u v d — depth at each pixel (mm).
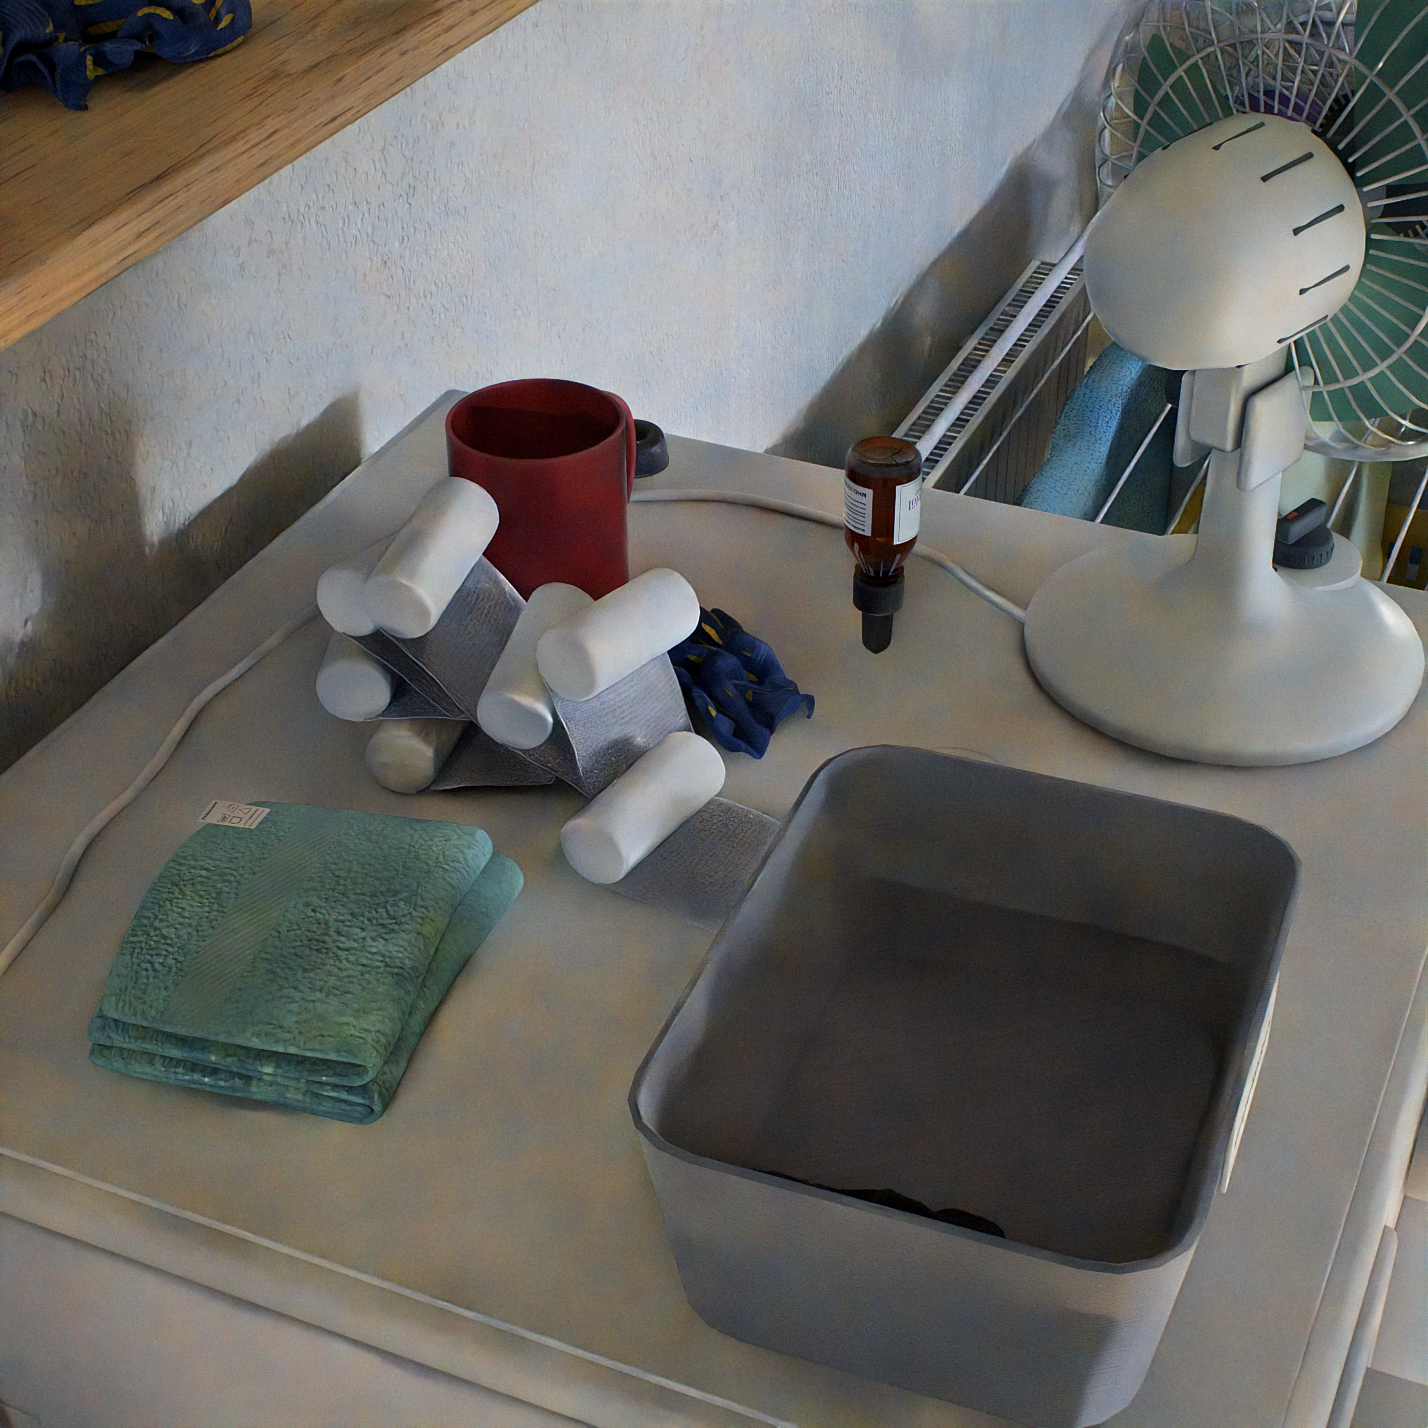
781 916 853
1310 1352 778
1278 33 949
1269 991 782
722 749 1048
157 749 1049
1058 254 2730
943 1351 737
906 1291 723
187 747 1050
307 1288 802
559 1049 892
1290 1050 891
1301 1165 843
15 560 1101
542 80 1472
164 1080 867
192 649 1114
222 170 796
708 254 1778
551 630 967
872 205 2095
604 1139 853
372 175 1313
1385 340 971
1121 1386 736
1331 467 1936
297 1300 804
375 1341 798
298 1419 842
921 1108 860
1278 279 917
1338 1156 846
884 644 1099
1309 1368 773
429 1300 794
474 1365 782
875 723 1064
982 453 2260
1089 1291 692
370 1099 851
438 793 1022
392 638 979
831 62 1923
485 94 1409
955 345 2431
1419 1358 972
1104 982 904
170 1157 846
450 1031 900
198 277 1184
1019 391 2325
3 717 1120
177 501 1211
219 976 873
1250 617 1062
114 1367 874
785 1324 759
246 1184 836
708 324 1809
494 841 995
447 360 1441
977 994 910
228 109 822
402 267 1366
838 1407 757
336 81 848
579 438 1136
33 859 985
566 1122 860
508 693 973
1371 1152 852
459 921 924
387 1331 793
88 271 742
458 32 919
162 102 828
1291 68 2877
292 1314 810
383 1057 851
